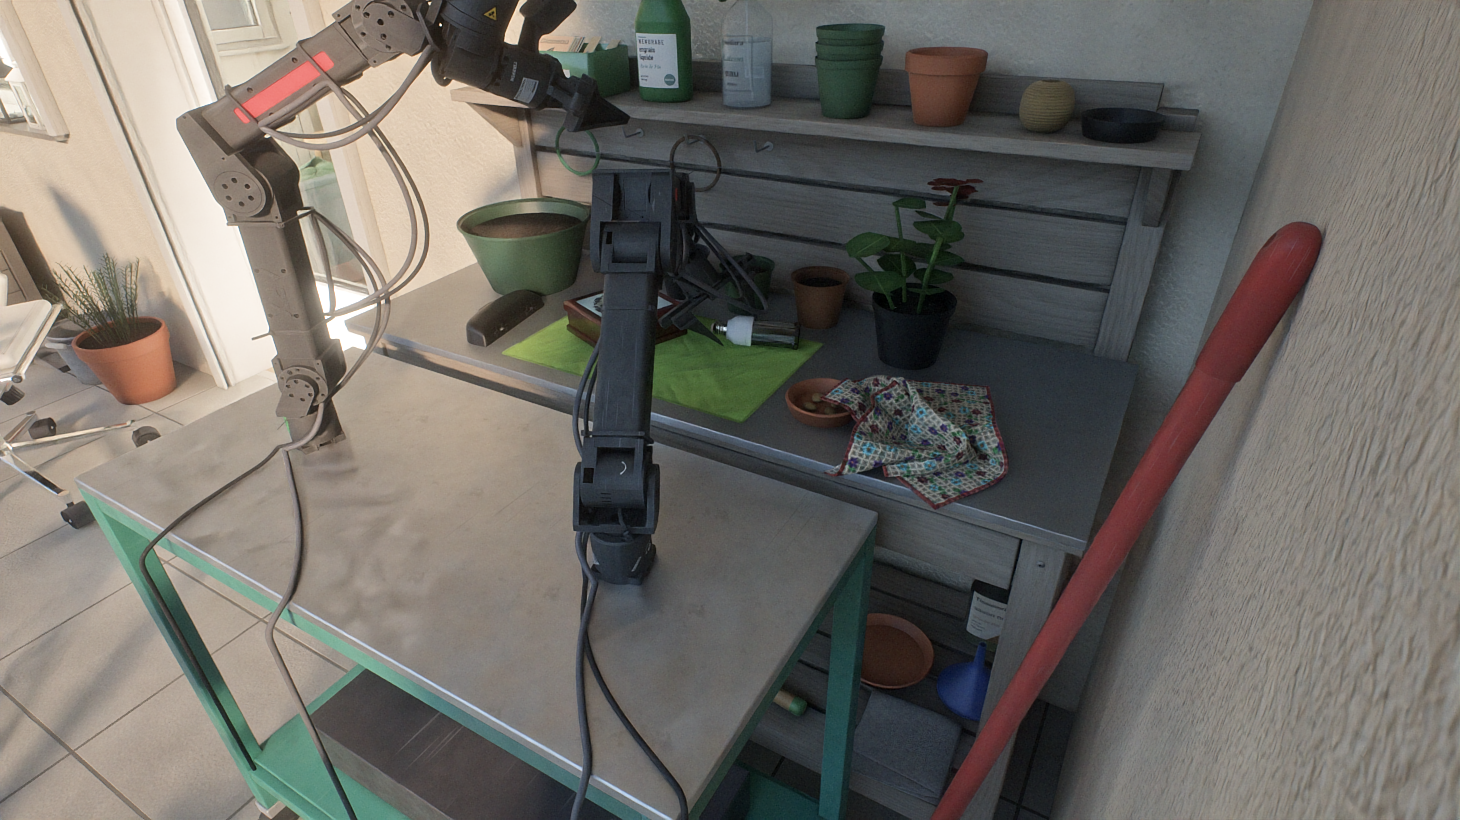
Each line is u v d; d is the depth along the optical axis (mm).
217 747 1565
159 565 1090
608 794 625
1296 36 925
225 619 1862
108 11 2270
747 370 1143
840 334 1238
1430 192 256
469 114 1654
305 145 780
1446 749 147
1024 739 1528
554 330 1279
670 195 839
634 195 864
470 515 912
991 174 1123
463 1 759
